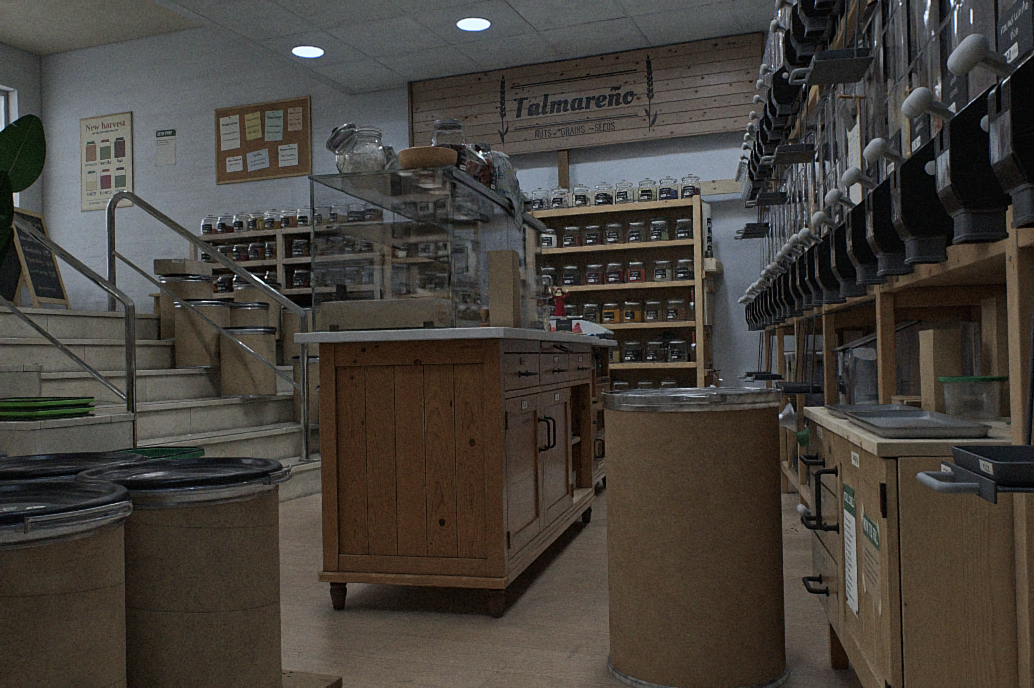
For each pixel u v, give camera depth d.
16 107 8.150
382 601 2.876
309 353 6.680
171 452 3.959
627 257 6.359
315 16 5.550
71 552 1.225
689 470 2.022
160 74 7.886
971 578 1.323
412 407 2.725
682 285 5.919
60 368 5.062
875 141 1.431
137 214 7.967
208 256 7.259
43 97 8.371
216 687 1.502
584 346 4.032
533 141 6.520
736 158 6.126
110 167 8.067
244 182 7.562
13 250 7.211
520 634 2.502
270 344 5.640
